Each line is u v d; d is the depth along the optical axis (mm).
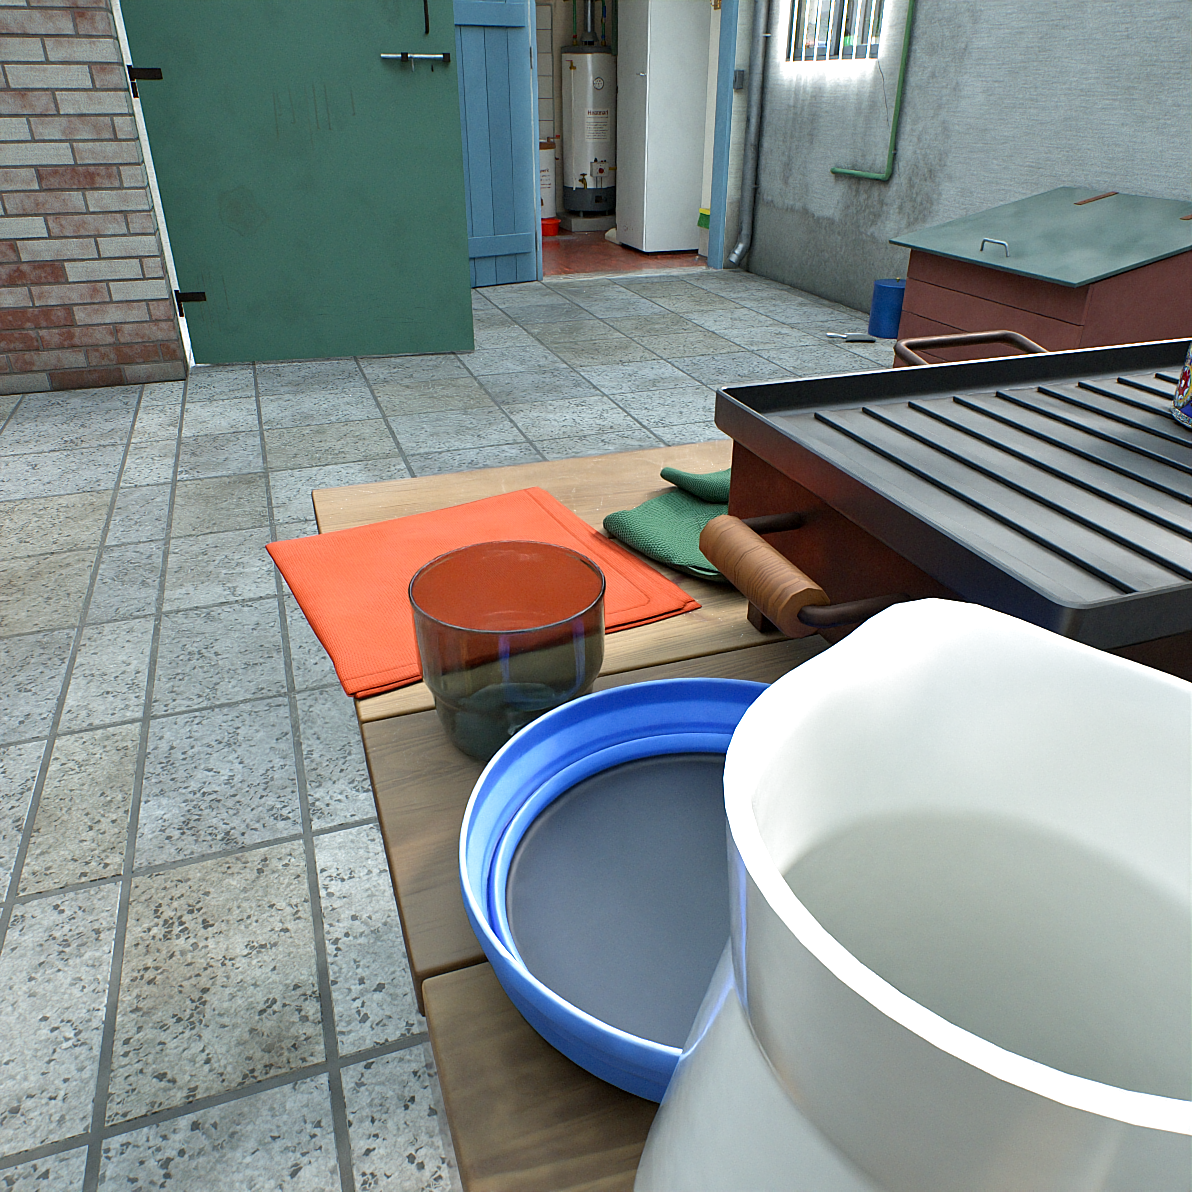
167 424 3107
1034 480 396
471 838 328
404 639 486
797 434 439
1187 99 2919
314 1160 984
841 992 102
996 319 2899
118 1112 1030
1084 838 166
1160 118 3013
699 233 6211
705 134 5921
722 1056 143
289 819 1439
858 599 380
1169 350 546
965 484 392
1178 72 2932
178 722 1658
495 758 348
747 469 453
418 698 443
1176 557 325
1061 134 3382
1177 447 433
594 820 363
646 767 393
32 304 3291
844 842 174
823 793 165
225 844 1391
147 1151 992
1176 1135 87
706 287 5224
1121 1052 185
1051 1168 95
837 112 4601
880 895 192
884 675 166
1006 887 183
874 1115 107
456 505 646
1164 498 379
